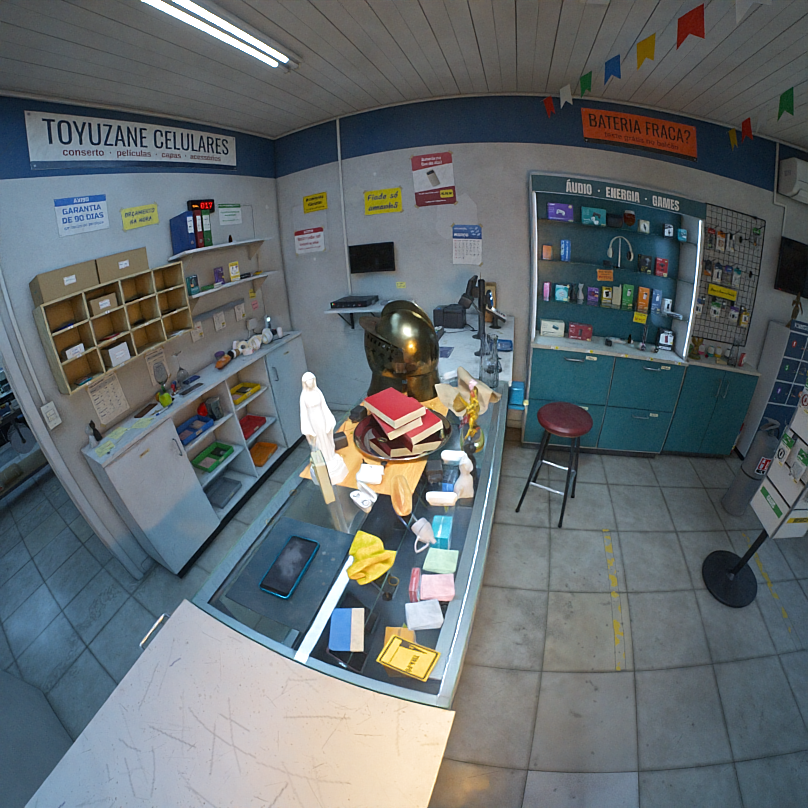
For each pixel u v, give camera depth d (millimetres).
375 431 1070
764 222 1267
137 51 537
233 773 230
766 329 1611
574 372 2062
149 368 1542
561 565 1537
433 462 851
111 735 217
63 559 1356
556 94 1409
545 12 654
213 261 1896
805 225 1100
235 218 1983
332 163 2109
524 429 2395
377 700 369
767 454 1249
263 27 681
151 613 1209
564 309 2202
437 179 2005
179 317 1613
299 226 2448
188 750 242
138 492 1210
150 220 1310
